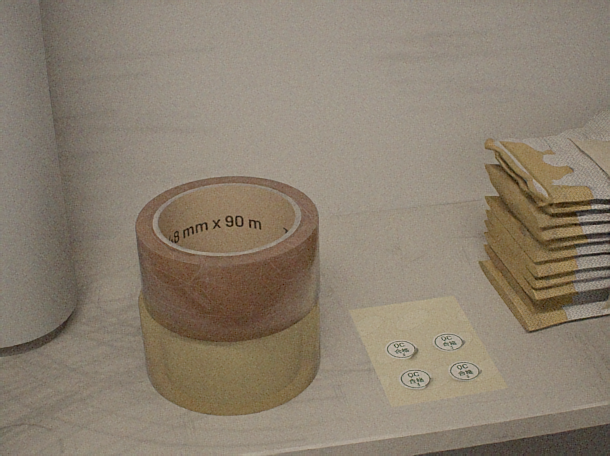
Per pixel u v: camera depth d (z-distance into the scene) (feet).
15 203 1.959
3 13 1.802
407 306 2.254
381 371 2.062
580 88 2.560
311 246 1.905
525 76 2.519
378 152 2.550
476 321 2.201
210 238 2.109
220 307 1.850
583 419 1.966
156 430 1.921
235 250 2.132
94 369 2.083
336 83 2.446
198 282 1.830
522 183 2.099
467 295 2.286
